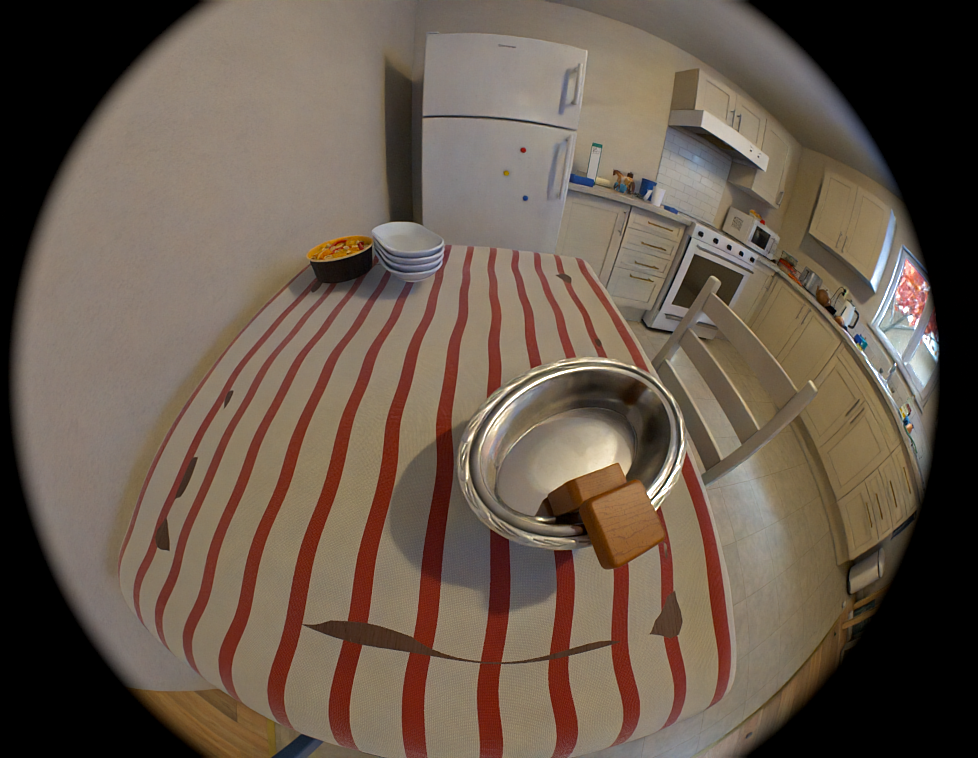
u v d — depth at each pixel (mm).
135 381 218
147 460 233
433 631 164
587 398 308
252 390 323
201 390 298
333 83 501
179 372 324
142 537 131
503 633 165
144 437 233
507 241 1379
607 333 460
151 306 239
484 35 570
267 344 395
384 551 210
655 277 1592
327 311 466
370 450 282
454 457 284
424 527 230
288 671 104
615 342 441
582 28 705
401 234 570
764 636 356
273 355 376
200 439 255
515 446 269
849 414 615
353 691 107
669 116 1081
